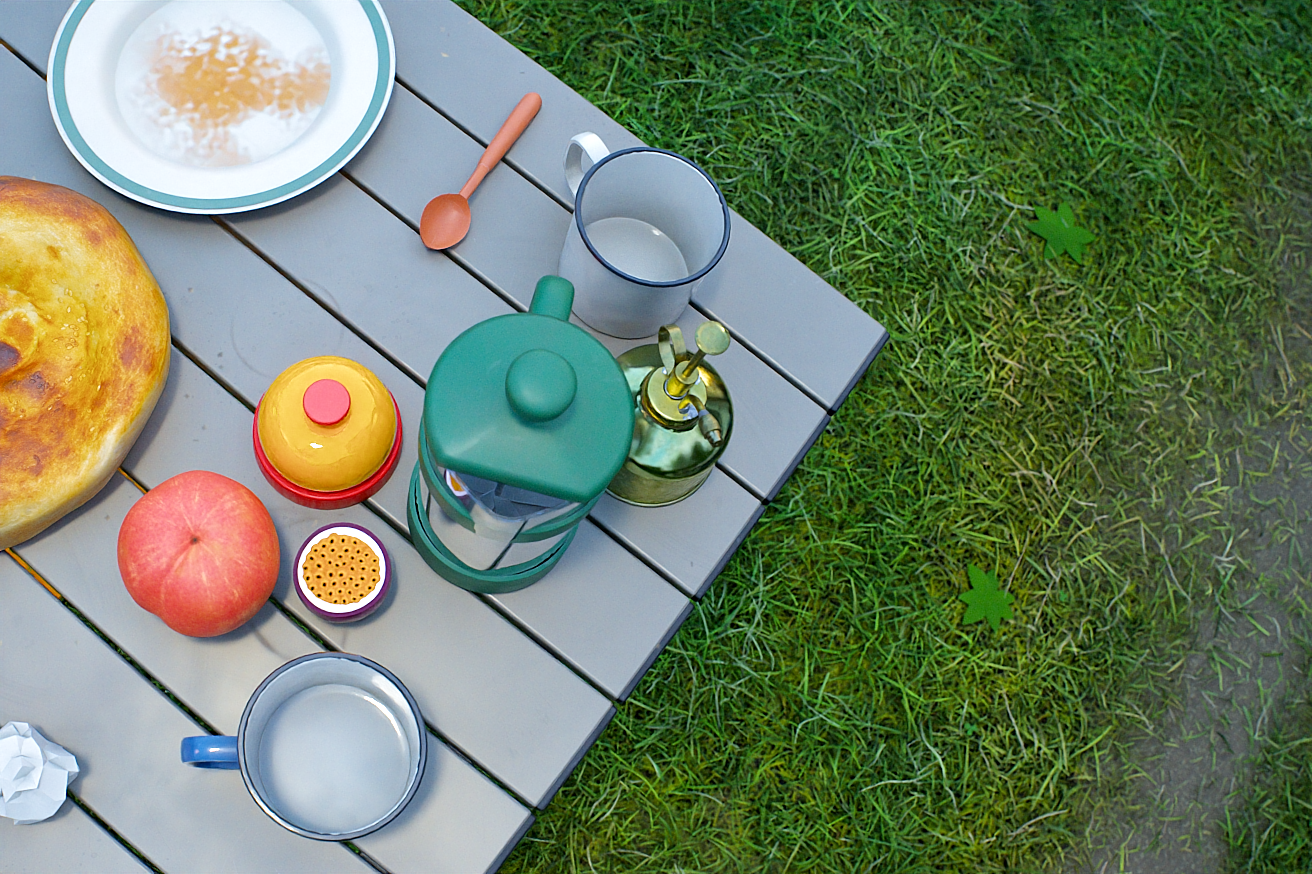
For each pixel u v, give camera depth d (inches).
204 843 24.43
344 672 24.63
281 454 26.02
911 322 64.91
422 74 31.63
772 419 30.45
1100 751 59.07
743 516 29.45
